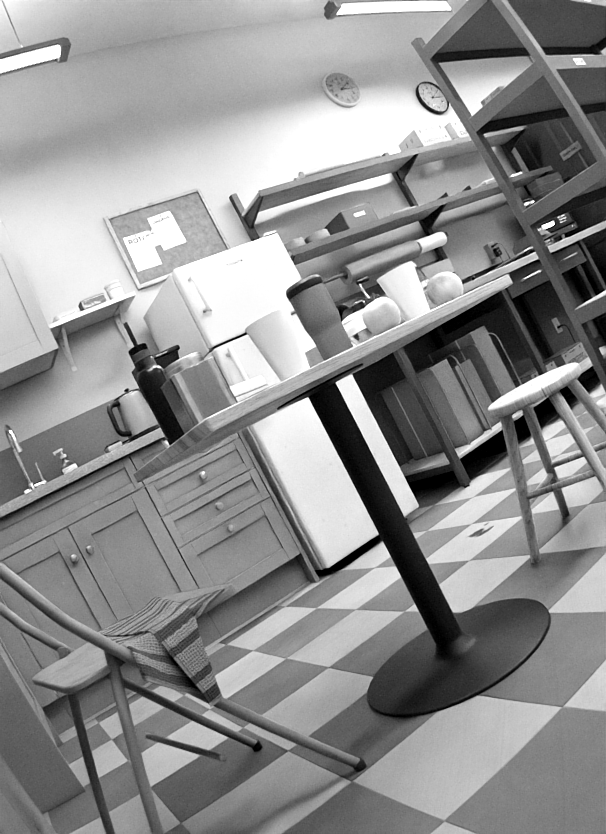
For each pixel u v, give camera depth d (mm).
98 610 2557
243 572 2856
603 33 2883
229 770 1517
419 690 1440
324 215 4216
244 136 4095
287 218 4088
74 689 1045
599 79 2483
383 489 1522
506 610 1619
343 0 3479
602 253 5023
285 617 2676
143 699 2463
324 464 3057
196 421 1233
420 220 4501
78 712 1325
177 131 3894
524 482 1853
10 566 2448
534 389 1774
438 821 956
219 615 2830
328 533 2988
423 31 5149
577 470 2517
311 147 4304
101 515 2650
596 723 987
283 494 3008
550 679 1213
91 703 2513
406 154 4201
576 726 1013
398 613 2058
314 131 4349
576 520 1999
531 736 1061
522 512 1859
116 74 3801
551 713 1096
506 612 1605
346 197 4328
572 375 1752
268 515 2961
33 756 1713
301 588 3016
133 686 1436
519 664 1333
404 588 2272
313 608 2603
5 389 3151
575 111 1981
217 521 2856
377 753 1281
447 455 3297
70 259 3438
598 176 2030
